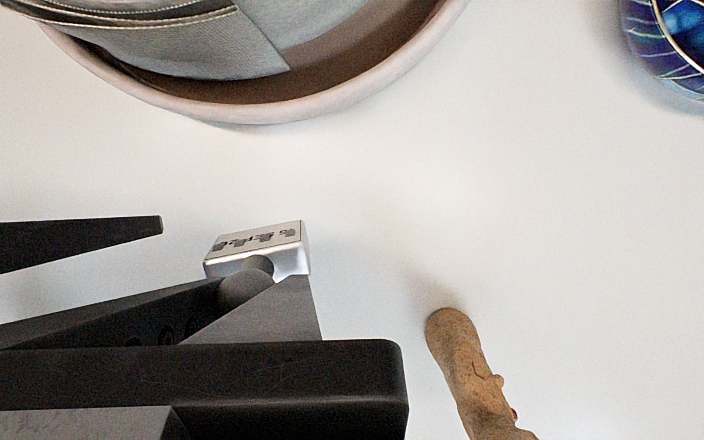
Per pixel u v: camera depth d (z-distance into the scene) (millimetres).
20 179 249
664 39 174
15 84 244
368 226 232
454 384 169
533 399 232
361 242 233
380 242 232
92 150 243
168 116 237
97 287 250
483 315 231
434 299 232
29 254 94
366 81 186
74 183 246
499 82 220
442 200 227
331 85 223
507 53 218
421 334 235
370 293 235
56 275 252
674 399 225
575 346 227
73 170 245
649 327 223
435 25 182
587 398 229
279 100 226
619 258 221
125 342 77
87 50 204
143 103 238
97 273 249
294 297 87
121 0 126
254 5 144
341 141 230
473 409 146
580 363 228
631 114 215
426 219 229
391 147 227
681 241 218
